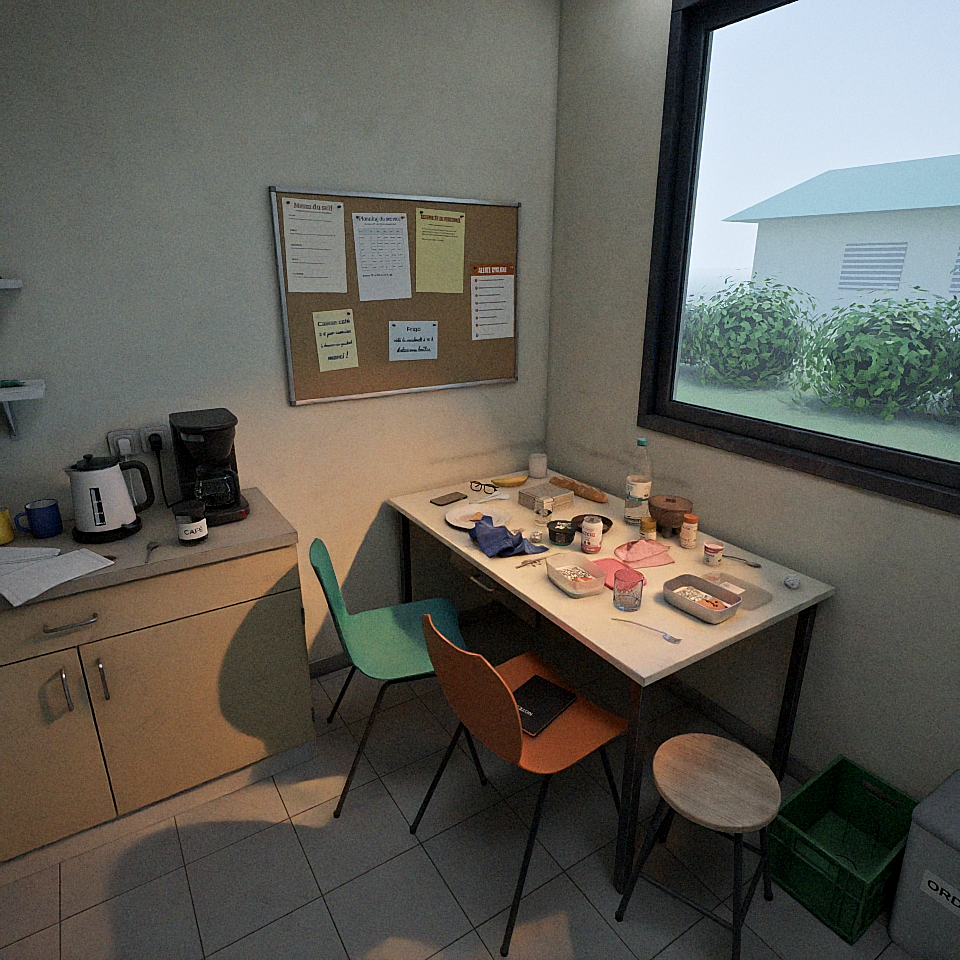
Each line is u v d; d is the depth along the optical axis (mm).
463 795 2044
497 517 2337
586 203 2471
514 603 1926
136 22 1738
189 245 1954
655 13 2061
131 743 1804
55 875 1773
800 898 1689
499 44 2319
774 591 1826
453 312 2500
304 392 2262
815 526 1901
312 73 2009
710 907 1688
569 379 2739
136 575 1667
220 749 1963
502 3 2283
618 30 2197
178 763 1899
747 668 2205
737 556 2046
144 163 1835
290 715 2067
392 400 2477
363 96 2111
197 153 1899
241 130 1945
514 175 2499
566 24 2397
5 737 1620
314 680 2609
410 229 2311
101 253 1837
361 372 2359
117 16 1713
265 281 2102
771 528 2029
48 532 1826
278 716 2044
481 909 1682
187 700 1860
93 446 1961
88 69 1710
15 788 1667
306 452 2343
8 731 1620
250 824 1936
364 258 2246
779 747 2040
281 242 2082
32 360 1818
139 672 1761
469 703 1552
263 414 2219
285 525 1926
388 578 2696
